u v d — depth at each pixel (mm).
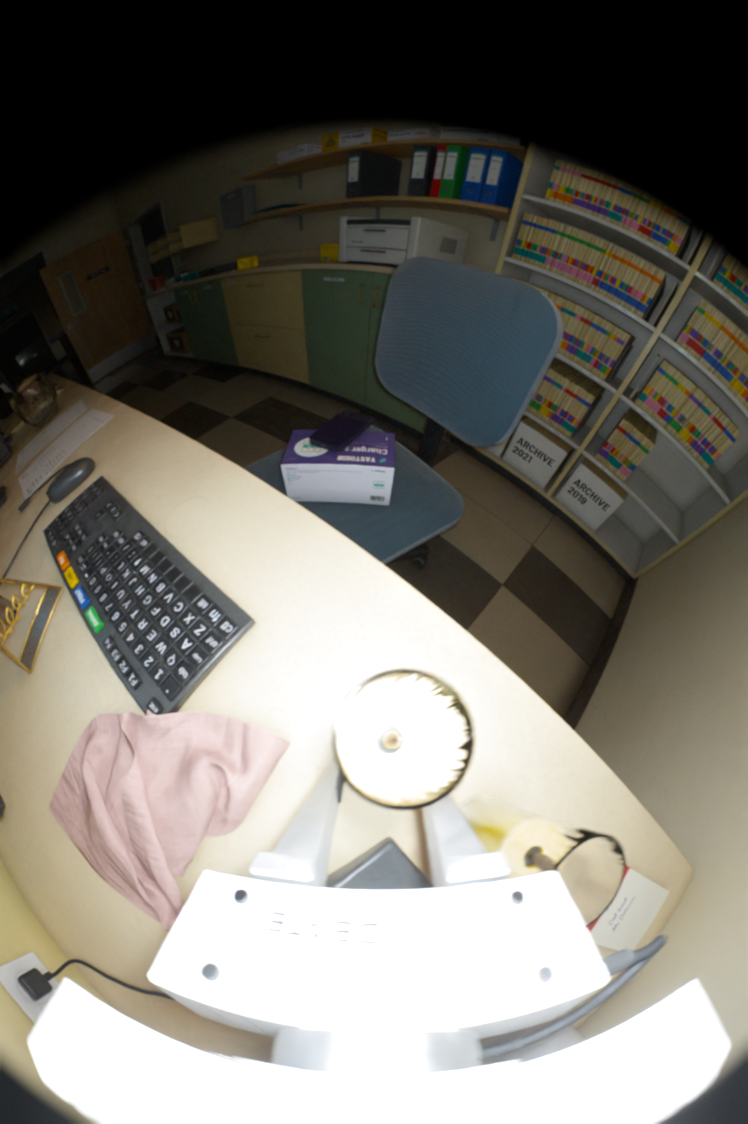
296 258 743
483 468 1332
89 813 210
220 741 248
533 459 1109
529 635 1102
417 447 1342
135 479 331
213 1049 141
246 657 273
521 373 332
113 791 219
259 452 1291
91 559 271
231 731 249
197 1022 156
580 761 263
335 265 554
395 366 497
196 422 1378
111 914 190
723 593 482
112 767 227
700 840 253
